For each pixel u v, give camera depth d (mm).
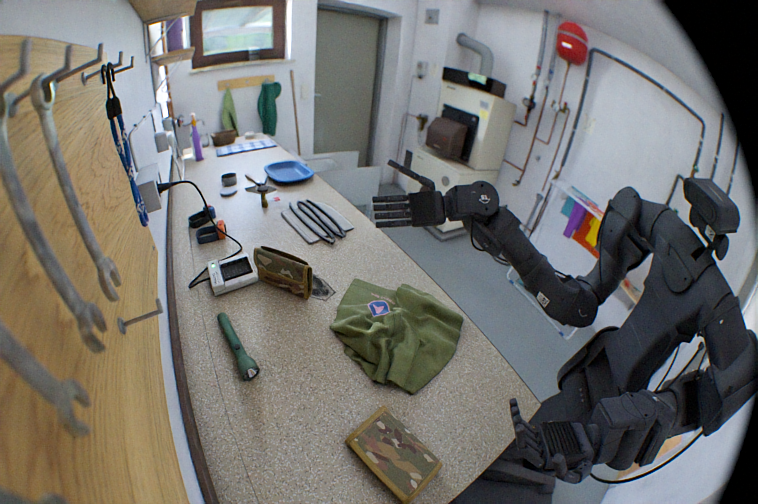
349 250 733
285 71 1832
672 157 539
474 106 1728
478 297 1915
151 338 331
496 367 491
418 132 2560
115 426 158
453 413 429
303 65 1852
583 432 238
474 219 528
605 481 191
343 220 828
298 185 1013
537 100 1529
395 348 498
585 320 430
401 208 598
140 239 394
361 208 2731
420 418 425
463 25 1572
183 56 907
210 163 1221
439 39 1732
